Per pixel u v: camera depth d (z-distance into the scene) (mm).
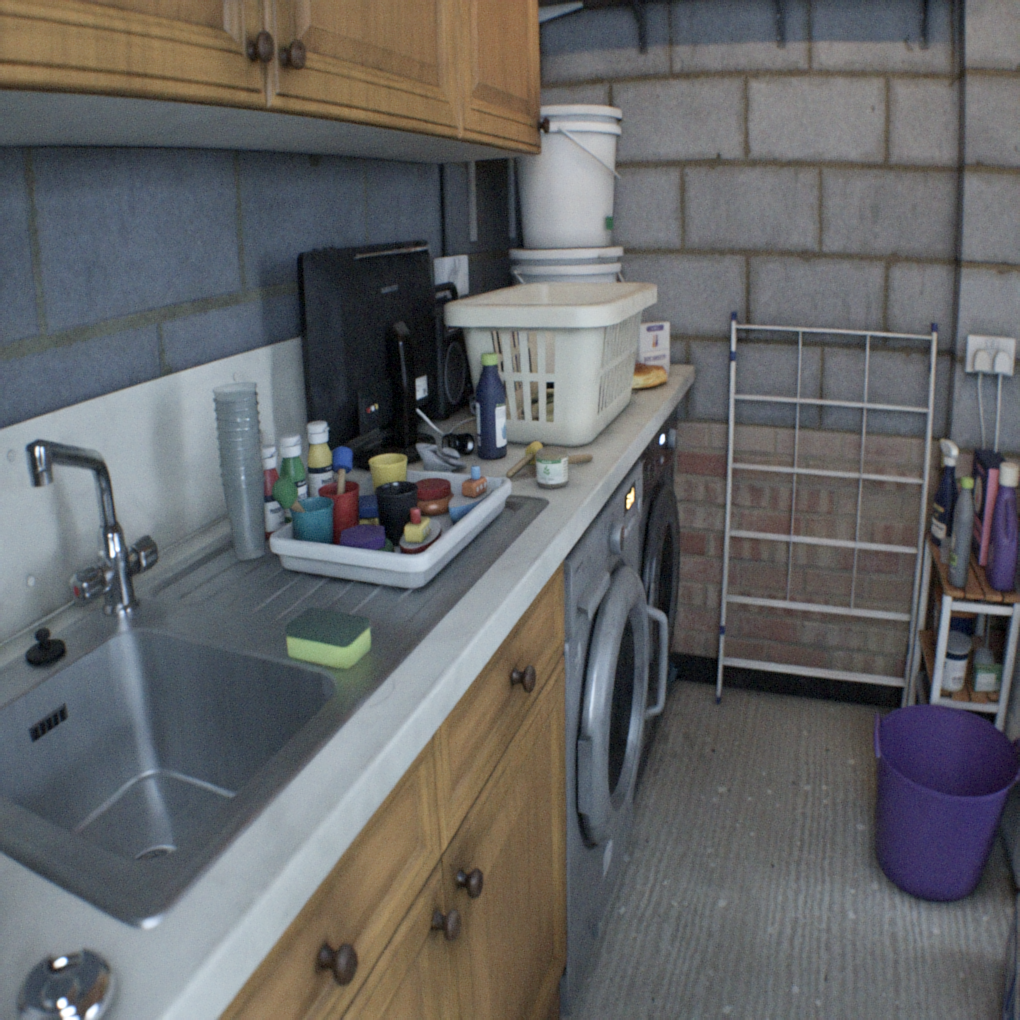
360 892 739
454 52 1426
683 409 2623
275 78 951
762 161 2354
